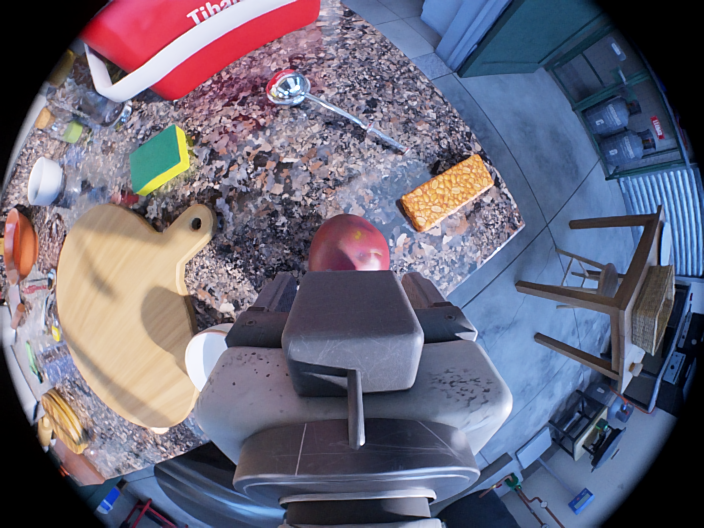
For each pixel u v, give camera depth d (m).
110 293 0.199
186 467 0.665
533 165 1.188
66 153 0.178
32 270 0.179
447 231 0.248
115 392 0.206
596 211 1.285
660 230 0.492
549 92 1.171
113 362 0.204
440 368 0.061
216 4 0.108
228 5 0.118
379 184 0.237
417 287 0.124
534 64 0.988
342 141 0.230
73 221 0.195
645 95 0.557
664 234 0.490
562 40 0.659
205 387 0.053
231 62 0.203
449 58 1.016
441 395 0.052
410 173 0.239
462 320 0.083
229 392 0.052
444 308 0.092
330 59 0.220
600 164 1.270
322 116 0.226
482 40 0.785
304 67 0.218
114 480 0.658
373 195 0.238
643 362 1.147
